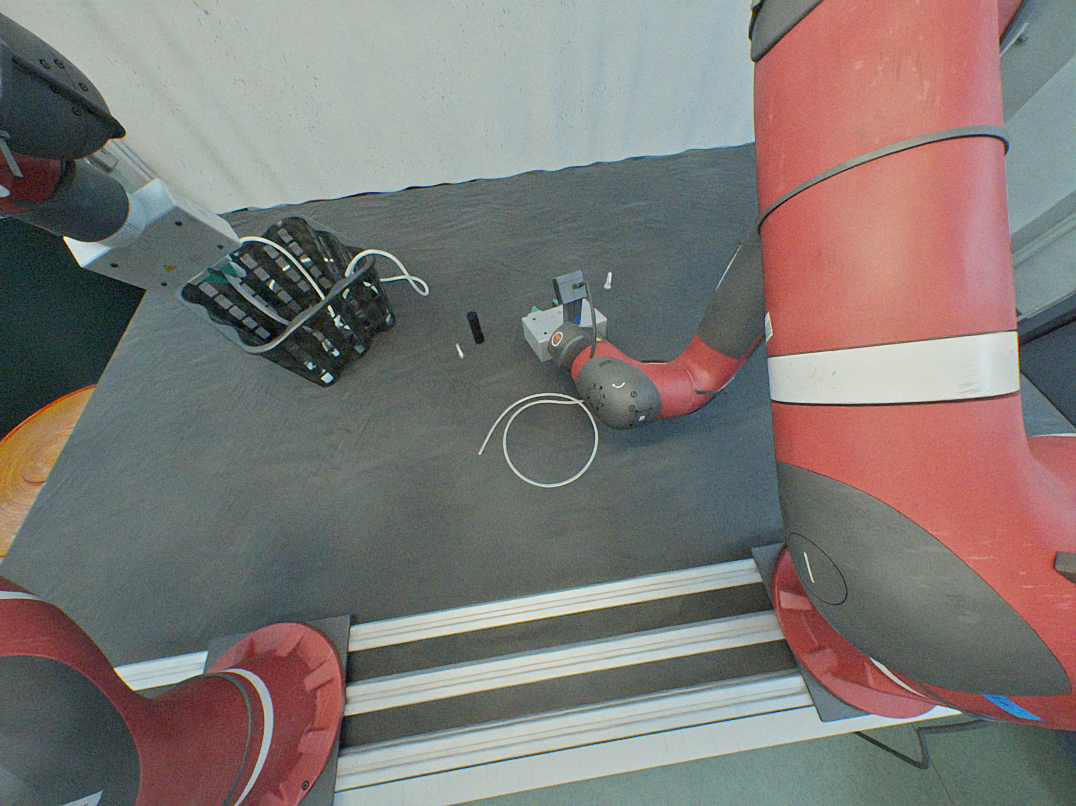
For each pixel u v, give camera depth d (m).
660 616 0.506
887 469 0.178
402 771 0.420
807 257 0.197
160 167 0.901
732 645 0.462
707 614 0.504
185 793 0.274
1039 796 0.906
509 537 0.565
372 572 0.551
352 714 0.448
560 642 0.497
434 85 0.830
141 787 0.238
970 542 0.165
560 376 0.705
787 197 0.205
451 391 0.700
